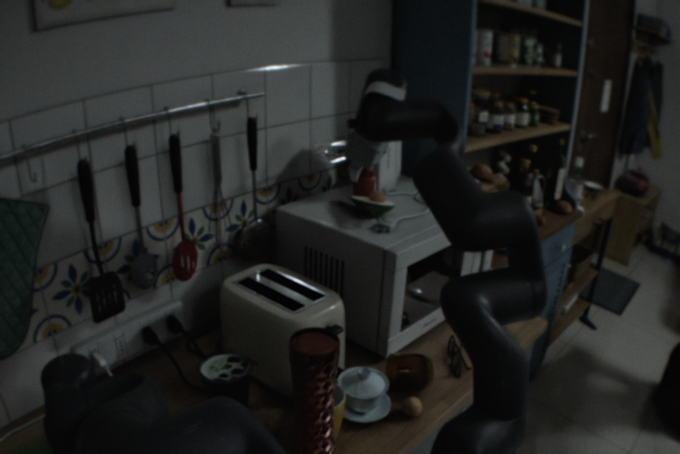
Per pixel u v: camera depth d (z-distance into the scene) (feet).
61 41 2.678
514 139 5.361
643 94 10.128
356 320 4.184
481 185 5.419
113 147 3.275
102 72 2.979
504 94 6.313
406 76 4.682
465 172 2.540
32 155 2.900
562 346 9.426
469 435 2.499
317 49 4.080
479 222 2.408
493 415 2.594
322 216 4.125
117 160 3.343
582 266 9.065
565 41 5.806
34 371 3.584
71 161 3.110
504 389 2.514
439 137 2.944
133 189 3.315
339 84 4.396
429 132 2.909
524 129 5.685
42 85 2.745
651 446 7.359
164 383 3.969
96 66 2.928
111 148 3.269
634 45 9.592
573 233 7.066
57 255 3.346
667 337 9.798
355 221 4.054
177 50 3.261
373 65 4.562
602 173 10.989
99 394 2.105
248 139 3.792
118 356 3.962
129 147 3.157
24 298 3.073
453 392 3.906
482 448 2.484
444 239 4.005
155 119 3.391
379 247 3.711
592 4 7.263
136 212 3.424
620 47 9.105
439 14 4.109
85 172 3.016
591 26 7.551
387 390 3.921
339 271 4.084
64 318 3.587
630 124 10.675
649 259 12.865
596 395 8.328
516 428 2.596
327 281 4.223
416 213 4.227
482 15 5.256
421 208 4.323
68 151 3.062
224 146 3.903
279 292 3.719
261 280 3.851
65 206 3.229
